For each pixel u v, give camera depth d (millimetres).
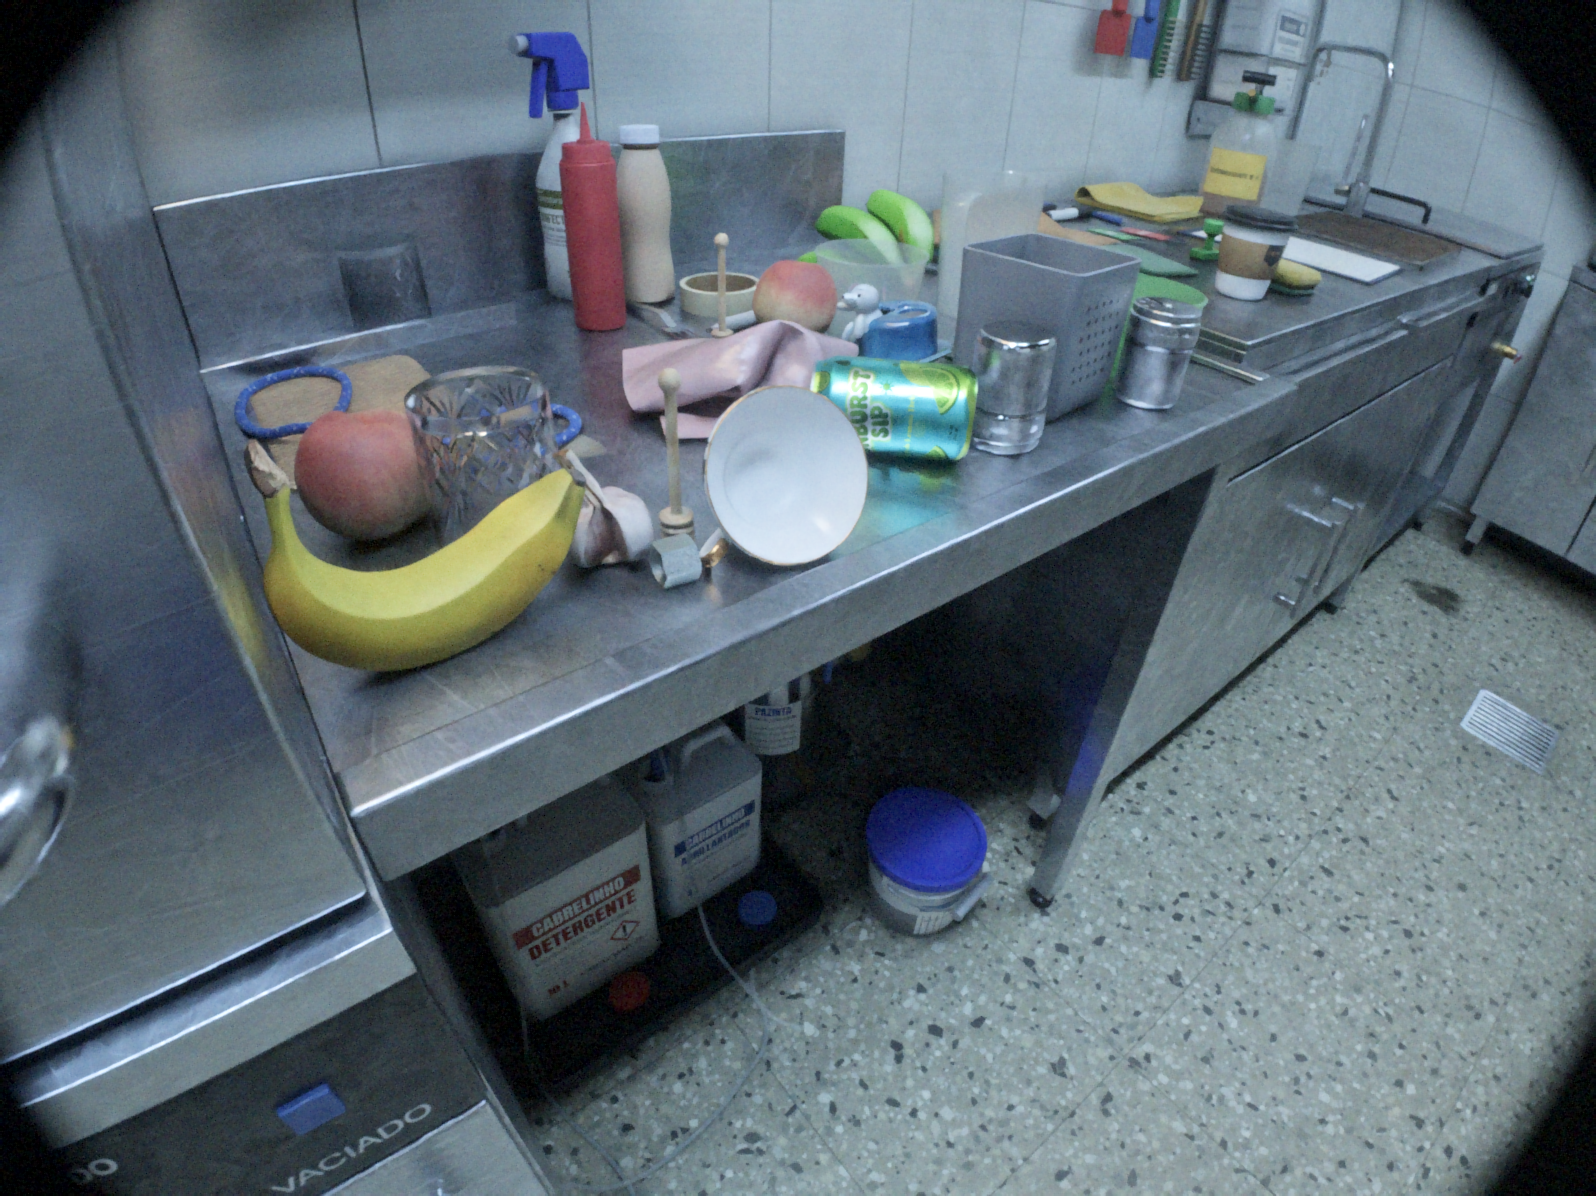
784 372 607
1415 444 1599
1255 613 1334
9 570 158
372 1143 329
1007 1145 959
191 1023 239
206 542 208
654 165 784
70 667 164
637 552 434
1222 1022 1085
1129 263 592
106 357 153
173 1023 238
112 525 169
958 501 525
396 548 464
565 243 829
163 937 228
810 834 1346
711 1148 952
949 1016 1099
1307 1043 1053
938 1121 984
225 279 704
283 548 313
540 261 893
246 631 227
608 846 956
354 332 717
